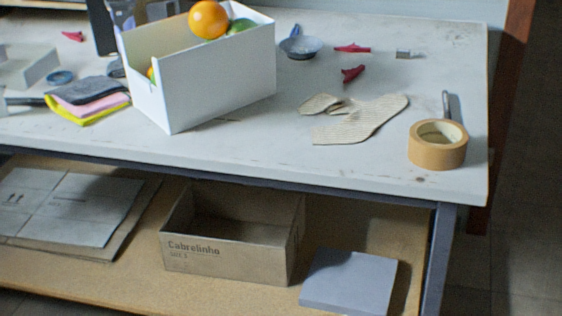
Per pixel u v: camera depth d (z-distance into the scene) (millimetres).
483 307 1759
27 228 1776
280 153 1112
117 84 1300
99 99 1259
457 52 1436
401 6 1635
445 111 1191
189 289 1598
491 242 1981
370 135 1145
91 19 1415
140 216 1824
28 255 1719
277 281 1585
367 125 1170
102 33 1440
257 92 1261
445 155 1032
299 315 1517
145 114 1241
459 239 1998
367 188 1049
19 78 1393
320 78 1347
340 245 1720
